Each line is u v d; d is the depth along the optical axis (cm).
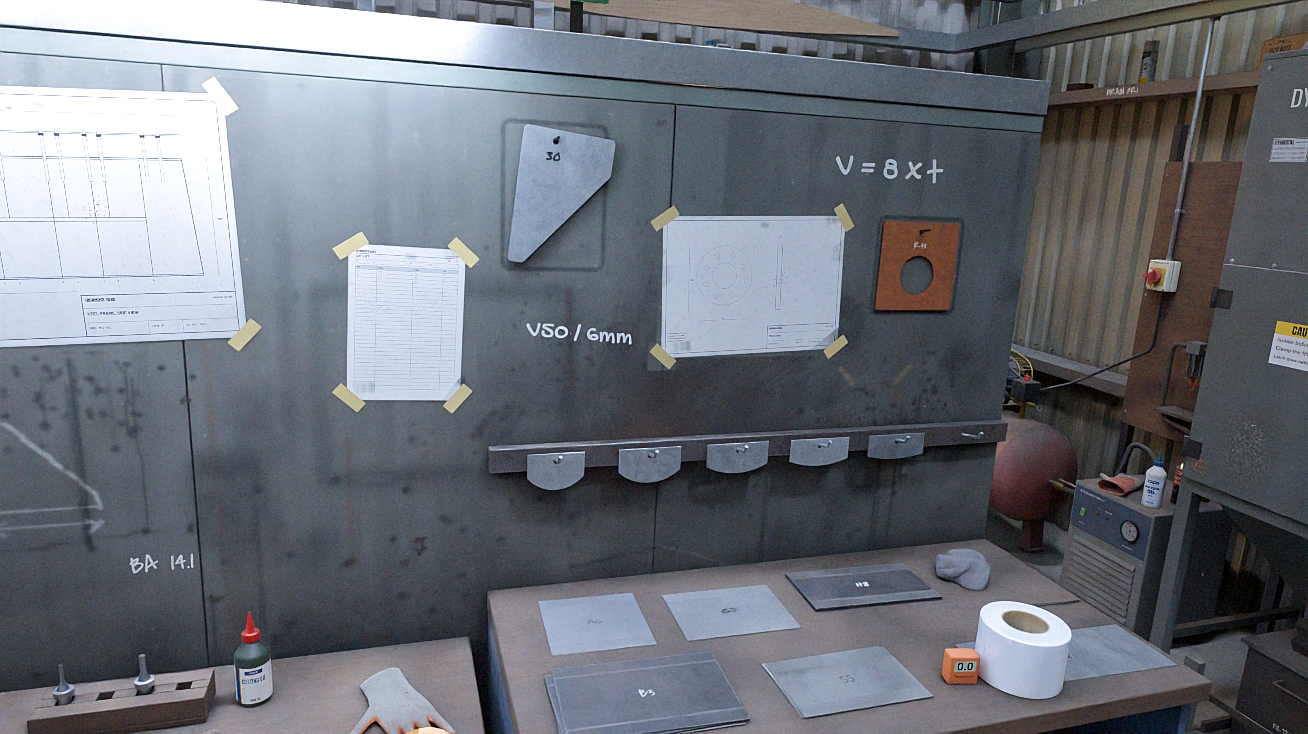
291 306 149.9
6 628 147.4
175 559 153.5
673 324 173.2
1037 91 187.0
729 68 164.2
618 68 157.7
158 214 140.2
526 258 160.2
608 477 176.4
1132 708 147.7
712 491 185.0
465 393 163.0
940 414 199.4
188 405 149.0
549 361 166.9
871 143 177.9
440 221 154.5
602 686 141.1
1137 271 413.5
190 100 138.0
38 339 139.0
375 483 161.7
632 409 174.6
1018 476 387.7
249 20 137.6
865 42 479.0
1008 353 201.6
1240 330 259.9
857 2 495.1
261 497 155.7
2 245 134.5
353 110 145.9
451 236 155.7
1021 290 490.5
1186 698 151.6
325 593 163.5
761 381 182.4
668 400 176.6
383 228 151.7
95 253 138.7
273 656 163.1
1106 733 164.6
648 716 133.8
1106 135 426.8
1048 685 144.5
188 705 141.9
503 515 171.2
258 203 144.6
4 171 132.4
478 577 172.6
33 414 141.3
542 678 144.0
